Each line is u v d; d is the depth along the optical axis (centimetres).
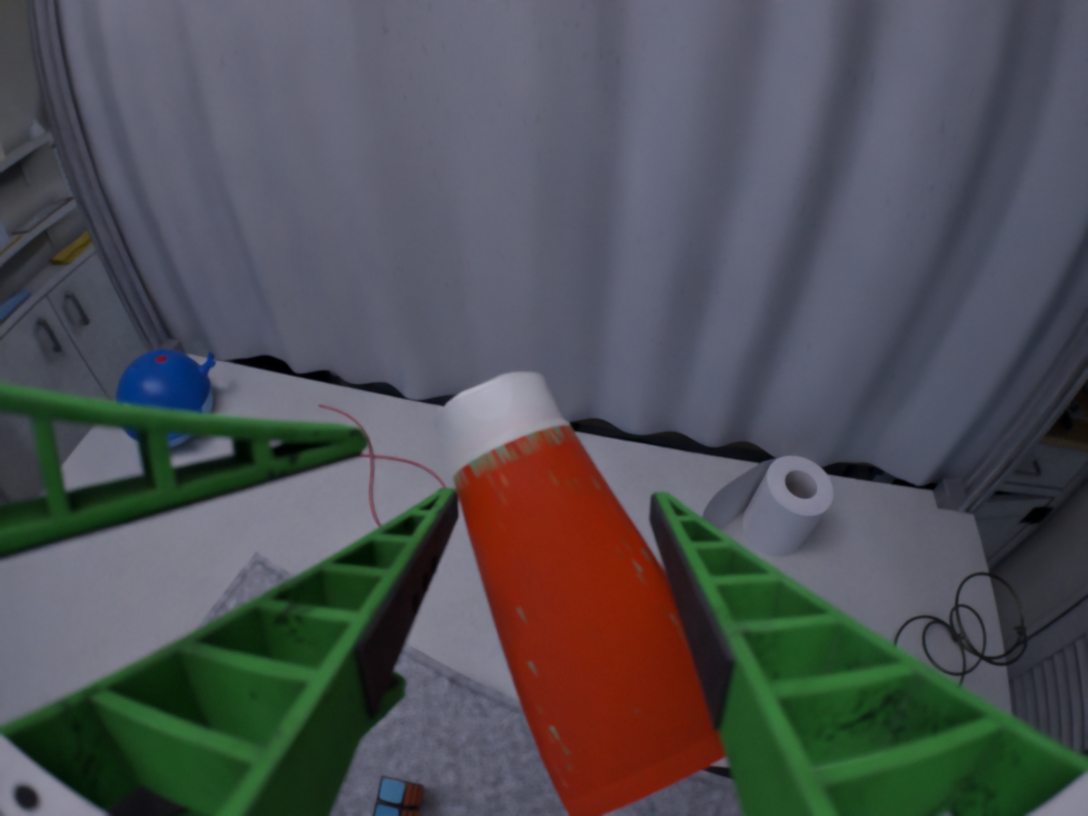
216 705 6.0
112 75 36.9
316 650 7.5
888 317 39.1
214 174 46.4
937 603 40.7
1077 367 31.7
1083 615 59.5
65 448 100.2
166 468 5.9
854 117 30.8
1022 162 27.6
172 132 43.2
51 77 34.4
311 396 60.9
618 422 57.5
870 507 49.6
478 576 44.8
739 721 6.0
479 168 40.4
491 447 12.0
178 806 5.3
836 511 49.5
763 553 46.3
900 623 39.7
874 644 6.4
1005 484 75.2
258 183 45.6
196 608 39.9
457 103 37.5
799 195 35.0
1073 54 19.4
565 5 29.4
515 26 30.7
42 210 89.1
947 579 42.4
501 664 38.9
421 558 10.3
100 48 35.0
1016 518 79.6
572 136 36.2
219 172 44.8
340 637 7.4
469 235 46.2
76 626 35.8
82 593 38.6
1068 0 16.6
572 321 48.7
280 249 51.4
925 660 36.6
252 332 63.7
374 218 44.2
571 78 33.1
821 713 5.6
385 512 49.4
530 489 11.8
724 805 29.7
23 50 64.8
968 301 37.3
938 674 5.3
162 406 49.7
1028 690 68.1
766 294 41.5
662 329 46.9
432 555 11.2
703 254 41.5
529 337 49.9
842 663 7.0
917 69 26.1
